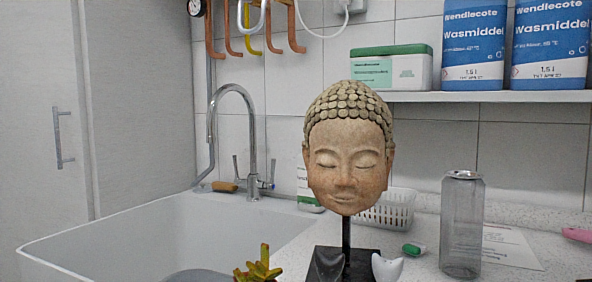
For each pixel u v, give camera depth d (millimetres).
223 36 1175
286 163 1107
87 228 922
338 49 982
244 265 1069
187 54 1236
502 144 812
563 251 682
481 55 710
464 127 847
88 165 971
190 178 1277
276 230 1005
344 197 555
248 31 860
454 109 854
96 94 956
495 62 705
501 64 707
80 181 977
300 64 1046
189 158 1268
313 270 606
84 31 927
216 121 1230
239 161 1199
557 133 760
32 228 1144
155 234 1109
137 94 1068
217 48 1193
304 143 633
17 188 1165
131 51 1043
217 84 1210
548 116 764
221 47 1184
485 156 831
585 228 743
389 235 764
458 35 726
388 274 421
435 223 829
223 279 978
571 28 640
